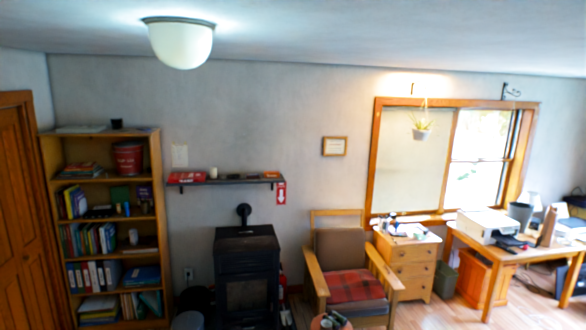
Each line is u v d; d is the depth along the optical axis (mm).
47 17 935
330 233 3007
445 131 3287
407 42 1278
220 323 2610
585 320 2983
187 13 853
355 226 3124
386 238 3018
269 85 2722
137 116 2568
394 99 2971
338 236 3017
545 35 971
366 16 824
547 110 3394
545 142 3501
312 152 2959
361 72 2858
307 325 2873
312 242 3070
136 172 2457
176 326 2465
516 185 3579
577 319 2997
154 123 2609
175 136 2670
